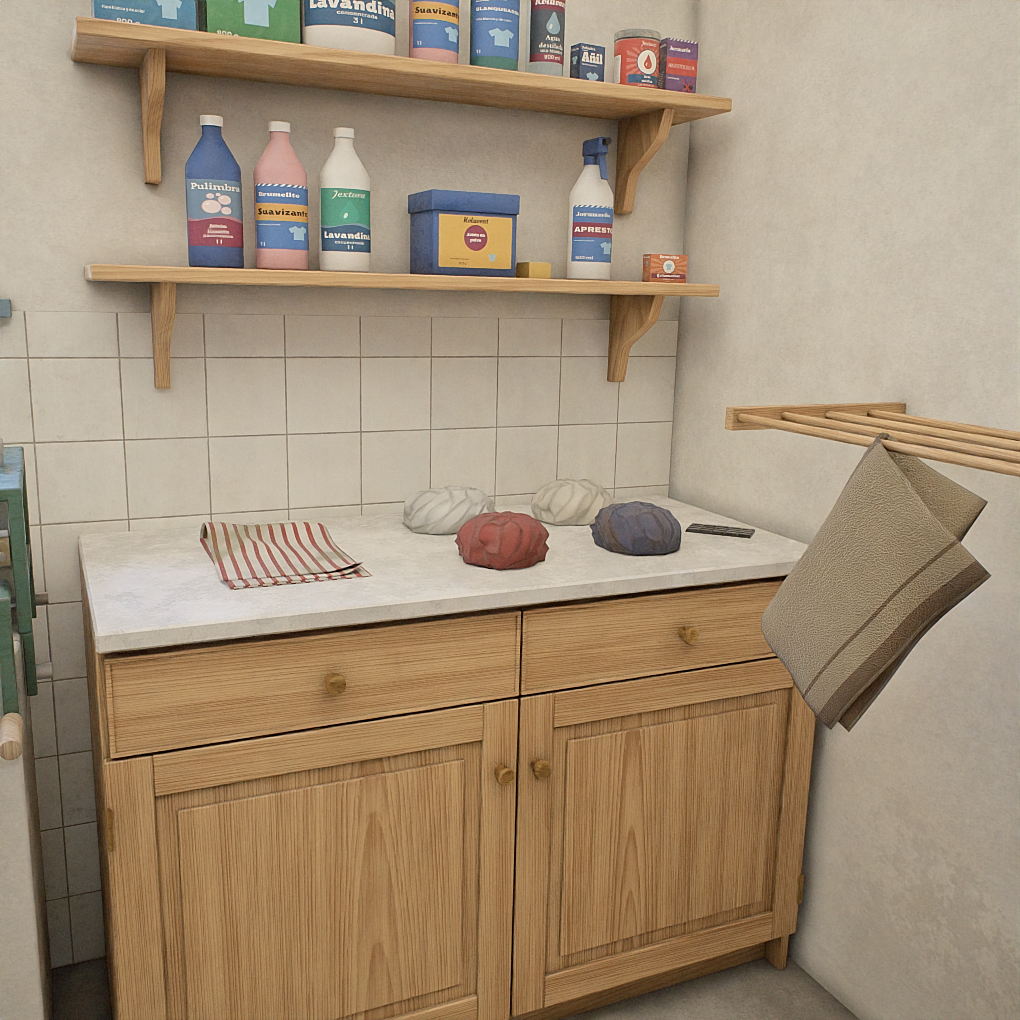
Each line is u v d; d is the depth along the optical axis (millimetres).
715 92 2144
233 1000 1550
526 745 1676
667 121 2019
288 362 1971
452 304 2088
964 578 1239
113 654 1385
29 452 1812
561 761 1723
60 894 1995
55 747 1934
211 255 1737
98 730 1490
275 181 1757
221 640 1447
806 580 1379
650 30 1979
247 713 1467
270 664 1466
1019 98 1494
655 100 1944
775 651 1421
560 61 1941
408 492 2130
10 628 1270
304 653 1484
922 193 1667
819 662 1349
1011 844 1594
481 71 1792
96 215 1781
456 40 1849
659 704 1775
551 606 1648
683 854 1873
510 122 2061
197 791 1465
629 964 1868
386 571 1670
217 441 1945
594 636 1692
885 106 1726
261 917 1541
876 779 1851
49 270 1768
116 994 1552
